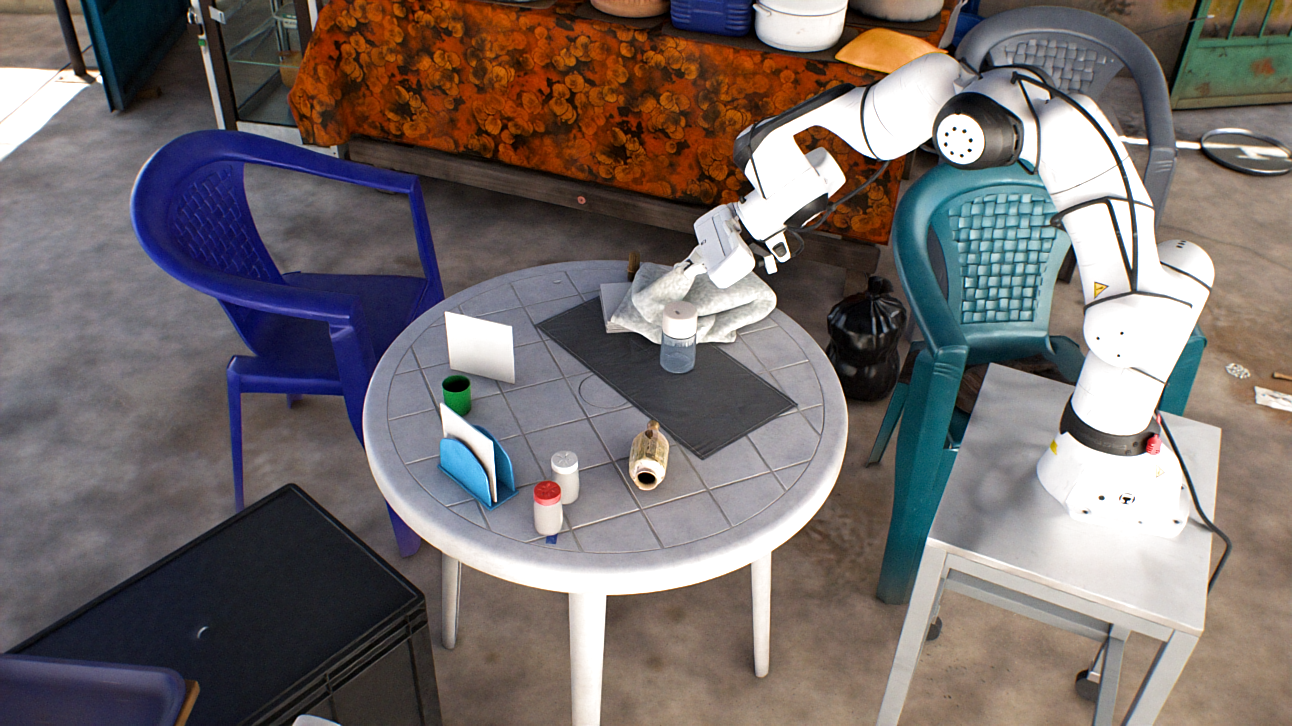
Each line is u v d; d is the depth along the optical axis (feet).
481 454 5.319
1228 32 13.959
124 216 11.790
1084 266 4.892
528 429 5.875
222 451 9.039
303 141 11.958
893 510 7.645
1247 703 7.431
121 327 10.284
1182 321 4.794
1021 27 10.018
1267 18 13.920
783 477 5.650
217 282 6.906
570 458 5.364
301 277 8.594
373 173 8.232
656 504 5.482
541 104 10.858
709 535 5.329
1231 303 11.124
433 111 11.361
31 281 10.818
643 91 10.385
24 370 9.761
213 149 7.837
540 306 6.735
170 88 14.222
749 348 6.478
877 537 8.520
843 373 9.471
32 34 15.478
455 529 5.309
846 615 7.927
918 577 5.482
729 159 10.476
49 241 11.378
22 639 7.538
